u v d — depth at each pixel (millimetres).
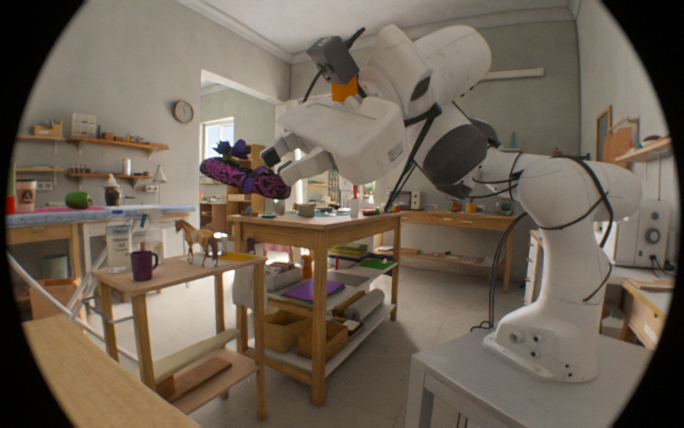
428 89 301
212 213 5393
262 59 4130
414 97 294
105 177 2491
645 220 936
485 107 3392
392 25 268
